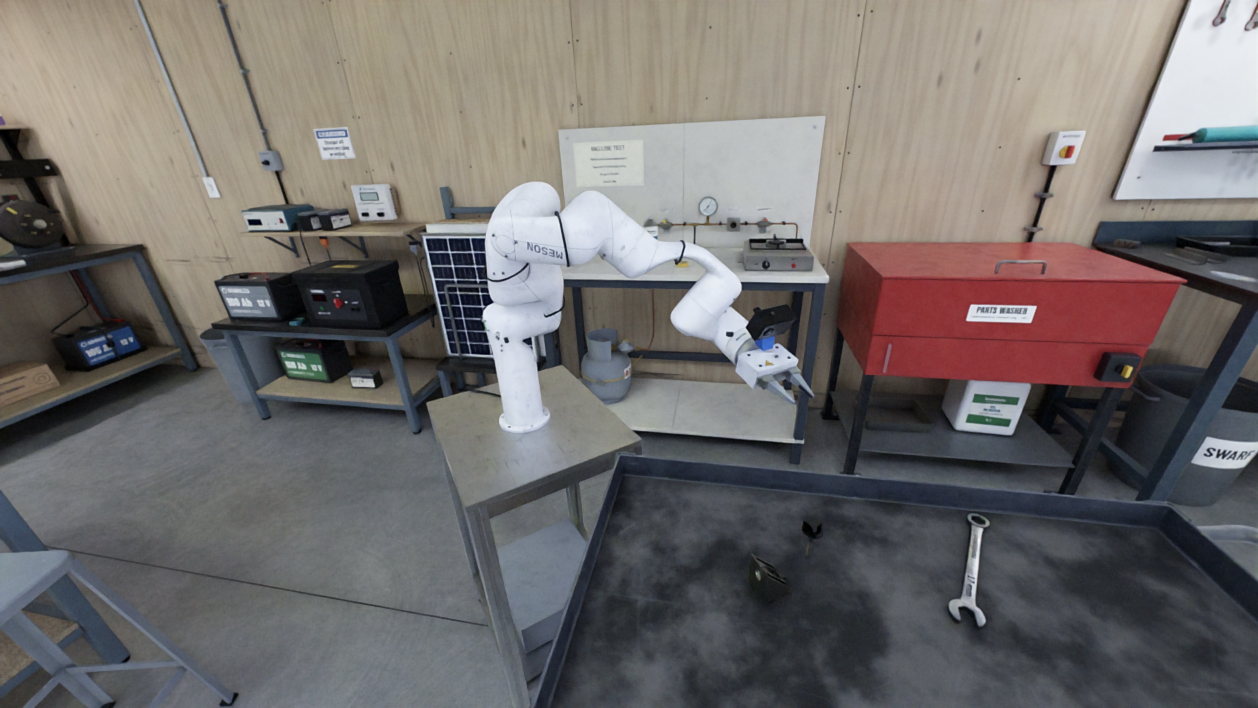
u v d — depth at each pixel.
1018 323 1.614
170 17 2.370
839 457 2.184
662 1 1.927
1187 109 1.715
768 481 0.808
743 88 2.001
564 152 2.240
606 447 1.048
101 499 2.137
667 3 1.927
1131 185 1.844
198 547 1.848
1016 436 2.000
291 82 2.387
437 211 2.528
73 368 2.986
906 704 0.502
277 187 2.664
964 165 1.958
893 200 2.067
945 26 1.781
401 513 1.973
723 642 0.572
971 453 1.911
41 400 2.644
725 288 0.816
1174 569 0.636
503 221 0.747
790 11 1.857
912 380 2.397
